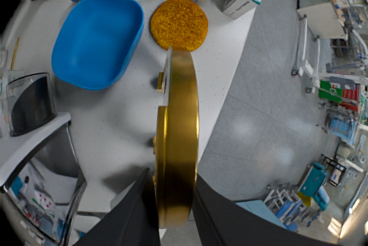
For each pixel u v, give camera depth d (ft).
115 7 0.292
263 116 4.481
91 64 0.377
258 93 4.136
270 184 6.172
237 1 0.351
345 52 4.639
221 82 0.566
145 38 0.428
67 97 0.388
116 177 0.555
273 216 4.575
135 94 0.483
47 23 0.208
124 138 0.518
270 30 3.579
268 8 3.282
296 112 5.108
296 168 6.836
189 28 0.431
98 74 0.392
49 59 0.295
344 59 4.936
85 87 0.296
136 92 0.482
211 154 4.282
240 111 4.122
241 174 5.044
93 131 0.467
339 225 3.953
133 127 0.517
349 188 7.488
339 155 11.084
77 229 0.572
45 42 0.249
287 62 4.170
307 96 5.142
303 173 7.749
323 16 2.524
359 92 3.191
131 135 0.523
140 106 0.502
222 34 0.501
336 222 4.602
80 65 0.357
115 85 0.449
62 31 0.208
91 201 0.548
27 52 0.193
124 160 0.544
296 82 4.608
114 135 0.501
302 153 6.518
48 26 0.221
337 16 1.717
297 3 3.470
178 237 4.026
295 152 6.095
